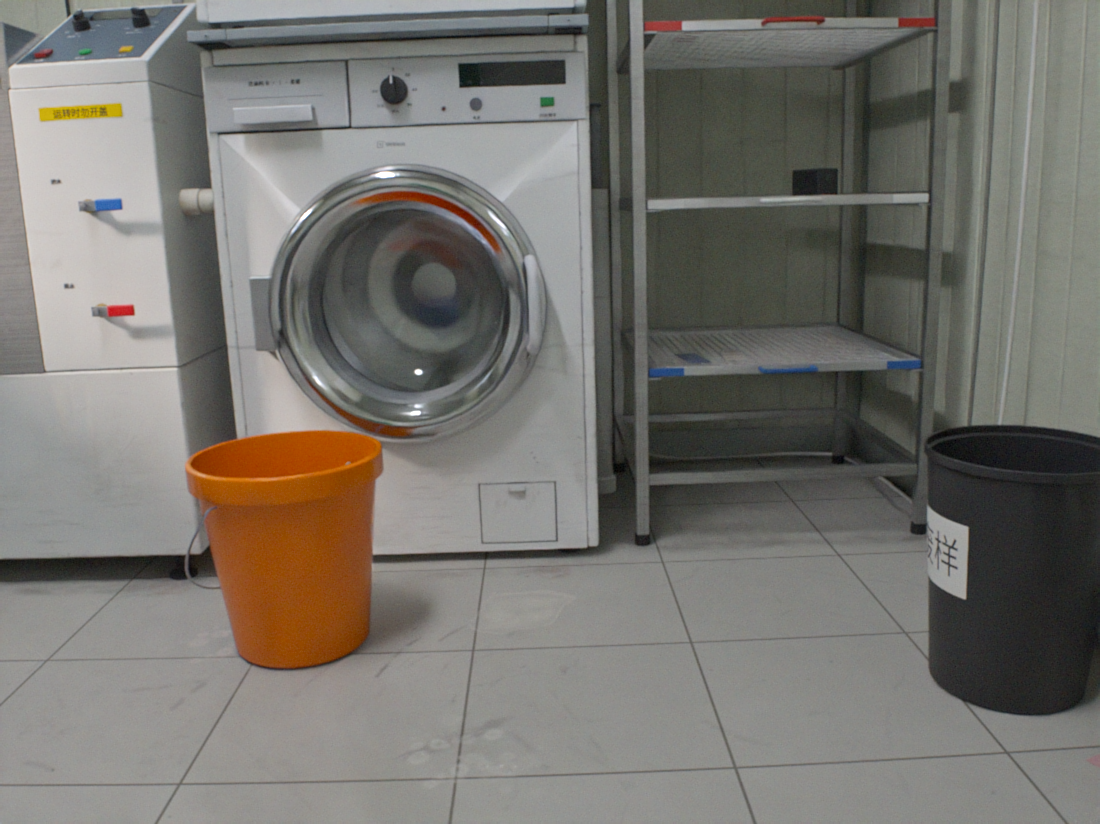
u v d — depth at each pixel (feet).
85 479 4.964
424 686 3.931
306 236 4.747
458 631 4.436
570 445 5.156
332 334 6.236
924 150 5.757
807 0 6.536
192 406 5.015
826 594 4.700
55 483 4.967
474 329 6.413
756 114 6.704
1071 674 3.481
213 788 3.250
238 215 4.866
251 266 4.925
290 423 5.112
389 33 4.556
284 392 5.074
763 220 6.869
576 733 3.542
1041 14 4.315
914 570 4.952
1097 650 3.992
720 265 6.937
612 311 6.703
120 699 3.874
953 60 5.282
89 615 4.715
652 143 6.741
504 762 3.369
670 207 5.070
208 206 4.927
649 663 4.065
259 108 4.657
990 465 3.959
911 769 3.224
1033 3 4.379
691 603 4.658
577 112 4.762
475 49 4.702
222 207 4.858
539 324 4.725
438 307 6.335
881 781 3.165
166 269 4.730
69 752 3.483
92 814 3.108
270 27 4.513
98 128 4.572
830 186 5.481
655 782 3.219
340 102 4.737
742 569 5.061
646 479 5.375
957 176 5.318
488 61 4.703
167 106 4.764
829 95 6.682
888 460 6.516
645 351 5.214
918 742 3.384
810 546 5.355
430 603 4.762
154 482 4.972
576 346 5.038
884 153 6.429
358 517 4.081
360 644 4.278
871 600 4.607
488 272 6.340
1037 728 3.429
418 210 5.038
